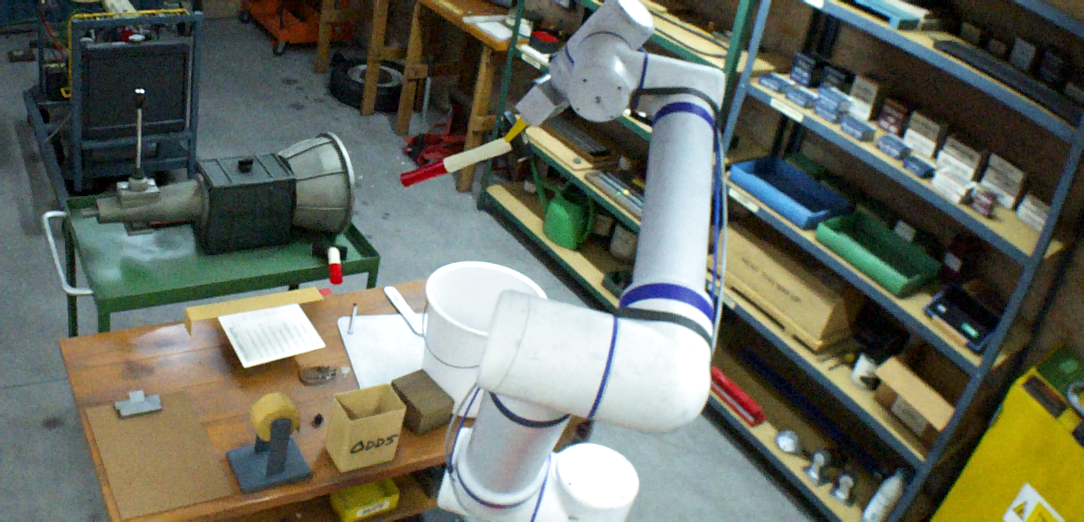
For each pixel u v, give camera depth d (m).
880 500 2.294
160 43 3.691
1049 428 1.657
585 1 3.465
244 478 1.744
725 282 2.926
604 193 3.493
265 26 6.160
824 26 2.812
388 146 4.897
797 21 2.963
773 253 2.769
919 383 2.181
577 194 4.066
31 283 3.568
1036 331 2.031
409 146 4.757
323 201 2.447
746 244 2.844
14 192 4.202
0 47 5.862
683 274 1.104
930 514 2.371
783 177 2.913
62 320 3.371
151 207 2.368
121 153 4.122
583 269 3.678
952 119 2.381
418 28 4.751
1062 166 1.975
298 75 5.737
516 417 1.136
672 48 3.047
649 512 2.618
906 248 2.437
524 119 1.645
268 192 2.427
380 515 2.069
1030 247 1.829
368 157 4.763
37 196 4.184
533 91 1.613
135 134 3.833
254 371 2.068
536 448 1.217
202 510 1.684
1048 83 1.955
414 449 1.863
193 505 1.694
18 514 2.521
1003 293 2.198
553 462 1.516
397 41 5.809
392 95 5.246
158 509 1.675
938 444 2.050
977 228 1.956
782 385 3.004
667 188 1.218
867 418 2.317
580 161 3.696
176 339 2.155
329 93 5.506
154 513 1.667
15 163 4.456
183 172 4.488
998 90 1.871
